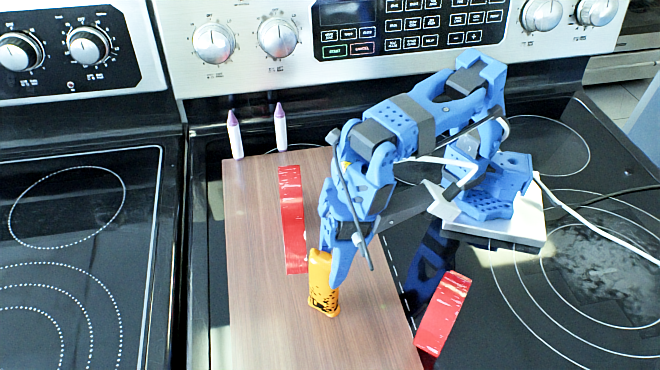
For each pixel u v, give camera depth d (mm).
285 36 640
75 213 658
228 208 662
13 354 515
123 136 769
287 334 530
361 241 410
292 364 506
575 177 715
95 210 662
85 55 617
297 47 685
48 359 511
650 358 516
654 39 2238
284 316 546
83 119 746
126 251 613
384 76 737
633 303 564
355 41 695
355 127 408
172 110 765
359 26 684
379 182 399
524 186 610
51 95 672
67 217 653
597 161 740
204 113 769
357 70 723
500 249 619
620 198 685
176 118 774
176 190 689
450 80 465
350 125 412
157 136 773
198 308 554
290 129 790
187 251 679
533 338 531
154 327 536
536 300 566
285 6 650
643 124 1051
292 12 656
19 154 741
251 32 660
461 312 554
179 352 551
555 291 575
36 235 630
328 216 455
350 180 419
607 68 2238
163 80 692
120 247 617
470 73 465
